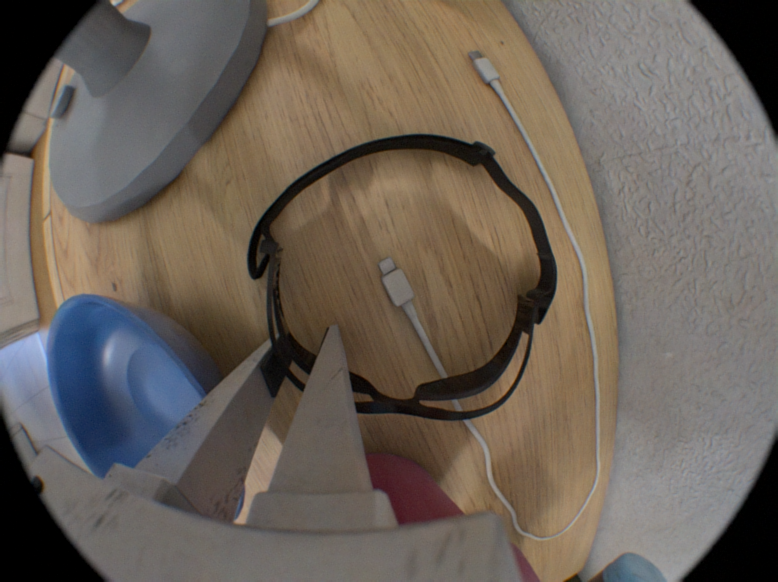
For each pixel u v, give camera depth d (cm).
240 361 16.0
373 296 16.8
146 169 11.6
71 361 10.0
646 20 6.6
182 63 10.4
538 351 19.0
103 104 9.1
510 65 16.2
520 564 7.9
